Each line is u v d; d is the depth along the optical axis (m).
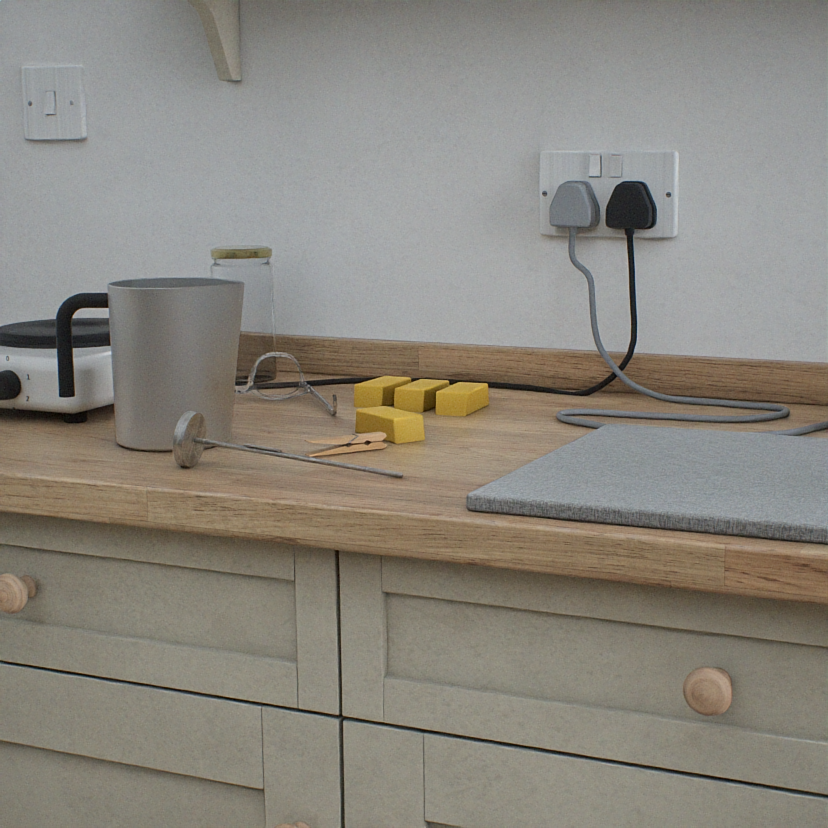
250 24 1.893
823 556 1.103
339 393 1.766
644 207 1.692
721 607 1.182
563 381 1.773
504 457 1.426
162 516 1.331
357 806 1.341
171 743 1.413
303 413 1.650
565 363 1.768
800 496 1.209
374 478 1.350
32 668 1.470
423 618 1.297
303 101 1.879
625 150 1.725
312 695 1.344
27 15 2.024
